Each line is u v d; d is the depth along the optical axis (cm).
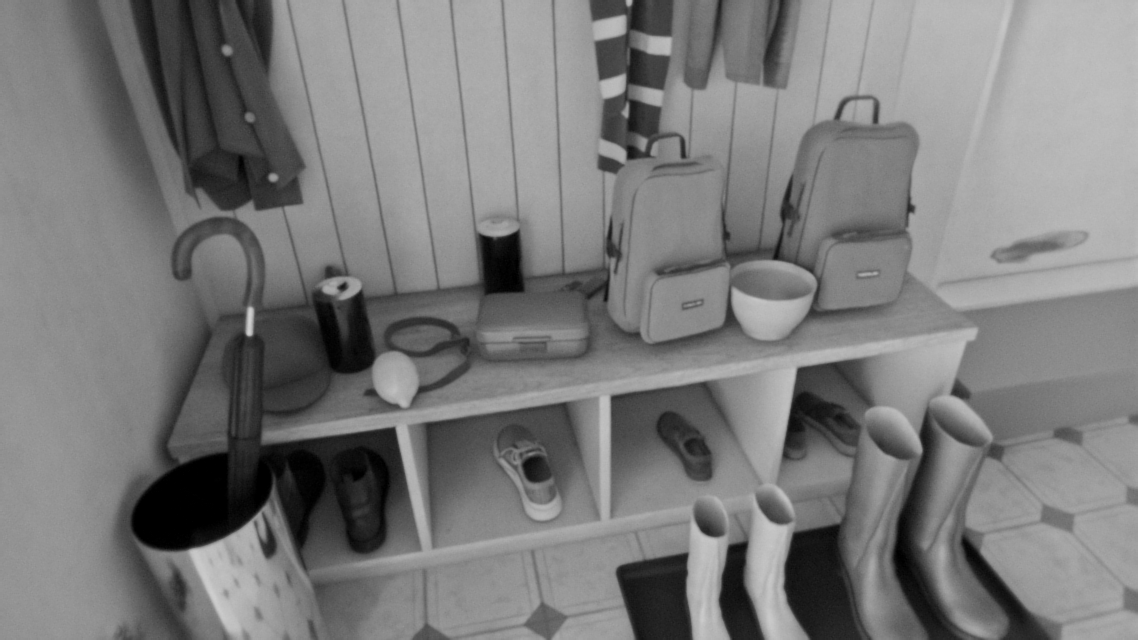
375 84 131.6
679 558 147.2
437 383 127.3
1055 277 198.5
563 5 130.7
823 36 143.0
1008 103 171.6
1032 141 178.7
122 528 103.9
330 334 126.3
